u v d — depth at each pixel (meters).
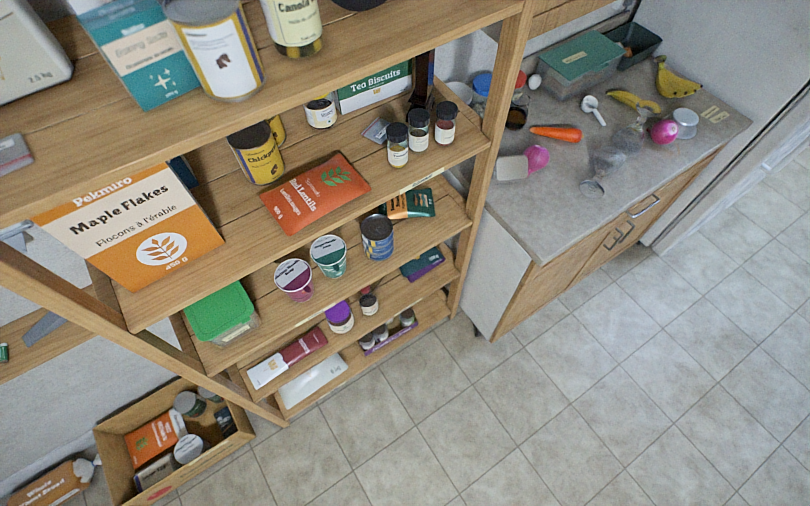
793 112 1.353
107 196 0.622
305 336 1.445
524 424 1.788
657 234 2.057
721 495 1.656
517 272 1.318
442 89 1.087
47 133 0.548
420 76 0.925
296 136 0.999
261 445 1.743
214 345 1.086
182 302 0.782
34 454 1.573
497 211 1.244
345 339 1.464
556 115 1.451
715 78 1.497
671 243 2.013
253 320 1.093
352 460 1.716
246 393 1.339
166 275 0.810
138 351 0.809
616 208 1.251
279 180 0.931
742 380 1.884
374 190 0.918
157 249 0.752
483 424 1.787
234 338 1.095
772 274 2.157
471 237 1.375
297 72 0.612
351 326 1.464
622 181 1.303
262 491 1.659
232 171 0.945
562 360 1.928
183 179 0.888
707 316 2.039
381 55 0.633
